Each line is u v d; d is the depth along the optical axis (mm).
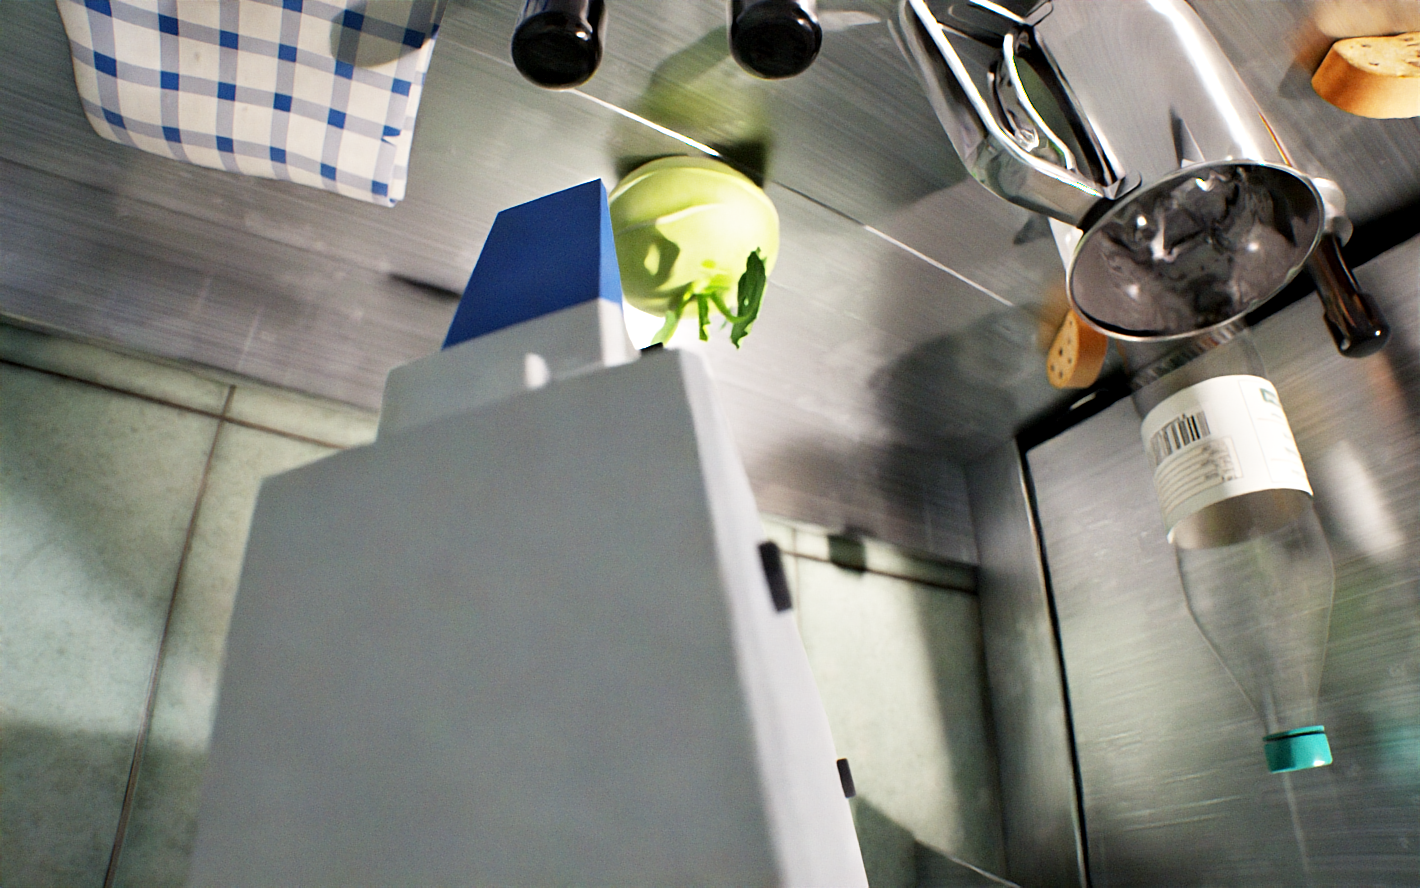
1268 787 419
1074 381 534
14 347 349
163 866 302
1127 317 321
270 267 439
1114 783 516
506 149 399
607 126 388
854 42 343
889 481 662
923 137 394
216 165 371
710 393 59
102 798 300
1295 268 272
